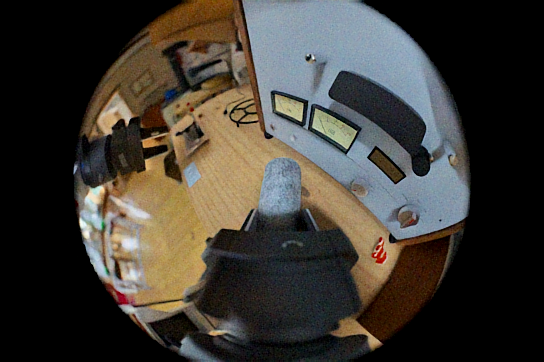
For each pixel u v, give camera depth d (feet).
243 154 0.830
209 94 1.605
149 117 4.191
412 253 0.220
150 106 3.819
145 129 0.360
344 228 0.527
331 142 0.445
